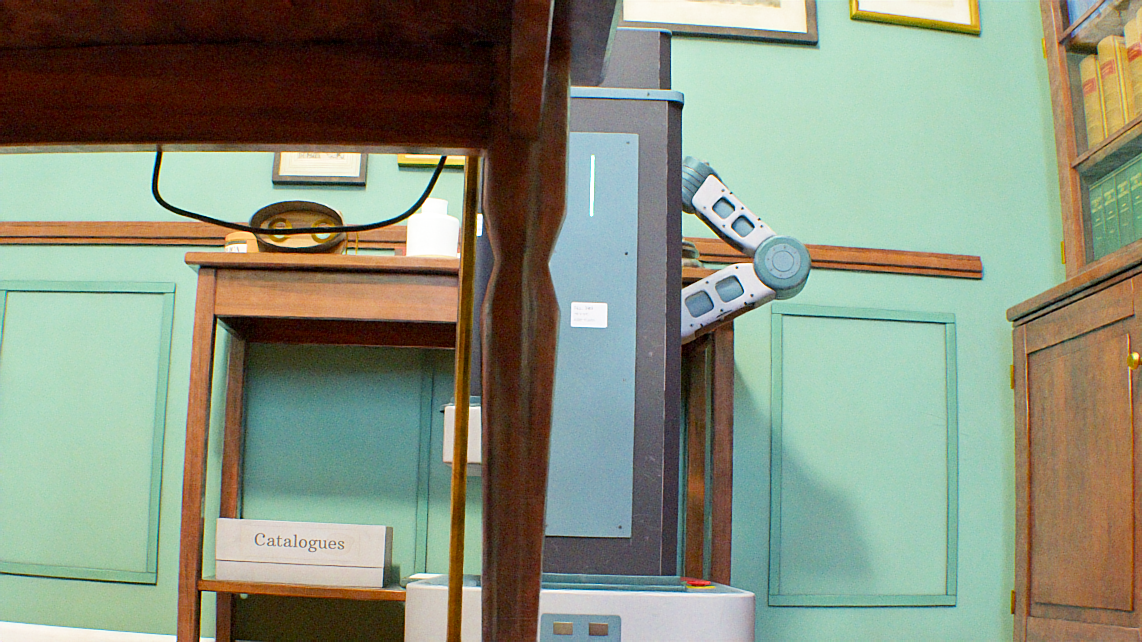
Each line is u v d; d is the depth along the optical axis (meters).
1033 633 2.045
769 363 2.293
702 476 2.188
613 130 1.483
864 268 2.319
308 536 1.915
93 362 2.229
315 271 1.937
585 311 1.450
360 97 0.910
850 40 2.394
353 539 1.921
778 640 2.224
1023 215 2.363
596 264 1.458
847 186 2.350
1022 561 2.117
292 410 2.237
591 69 0.965
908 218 2.348
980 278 2.332
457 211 2.302
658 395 1.438
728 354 1.944
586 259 1.459
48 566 2.166
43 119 0.896
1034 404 2.102
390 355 2.259
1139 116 1.918
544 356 0.881
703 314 1.835
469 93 0.914
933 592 2.251
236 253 1.906
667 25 2.354
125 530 2.190
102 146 0.902
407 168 2.309
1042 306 2.069
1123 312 1.758
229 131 0.901
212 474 2.213
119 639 2.146
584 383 1.439
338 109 0.908
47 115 0.896
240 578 1.898
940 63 2.399
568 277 1.456
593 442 1.429
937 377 2.307
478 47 0.920
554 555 1.414
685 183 1.855
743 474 2.263
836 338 2.307
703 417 2.202
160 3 0.832
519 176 0.886
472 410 1.528
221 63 0.908
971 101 2.391
